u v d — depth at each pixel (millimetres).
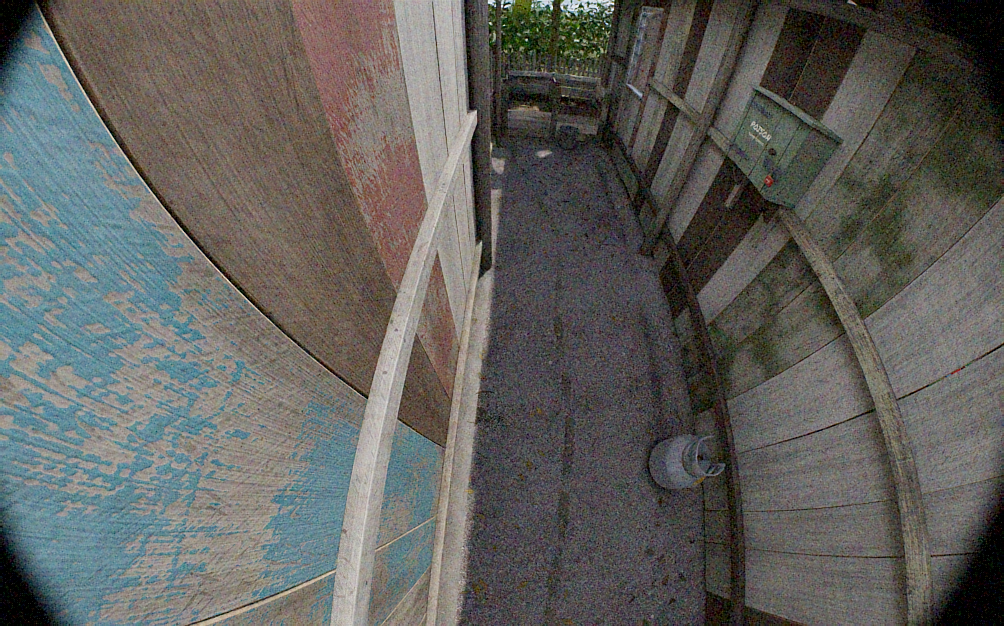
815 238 803
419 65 579
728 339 1412
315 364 343
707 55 1319
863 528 351
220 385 187
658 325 2095
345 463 406
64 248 57
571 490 1463
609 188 3151
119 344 96
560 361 1946
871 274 534
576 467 1541
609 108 3546
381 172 497
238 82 159
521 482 1504
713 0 1054
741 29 879
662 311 2169
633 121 2775
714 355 1521
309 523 287
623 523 1326
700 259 1743
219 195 175
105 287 86
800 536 598
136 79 73
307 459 309
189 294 157
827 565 415
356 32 307
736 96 1165
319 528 307
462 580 1171
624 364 1920
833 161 646
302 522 274
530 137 3908
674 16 1549
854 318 586
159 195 121
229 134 169
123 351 99
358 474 417
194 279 161
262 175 221
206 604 102
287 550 232
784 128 737
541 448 1619
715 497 1228
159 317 130
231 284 203
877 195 474
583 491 1458
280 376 273
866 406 502
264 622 153
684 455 1214
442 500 1139
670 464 1262
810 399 776
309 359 330
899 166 360
